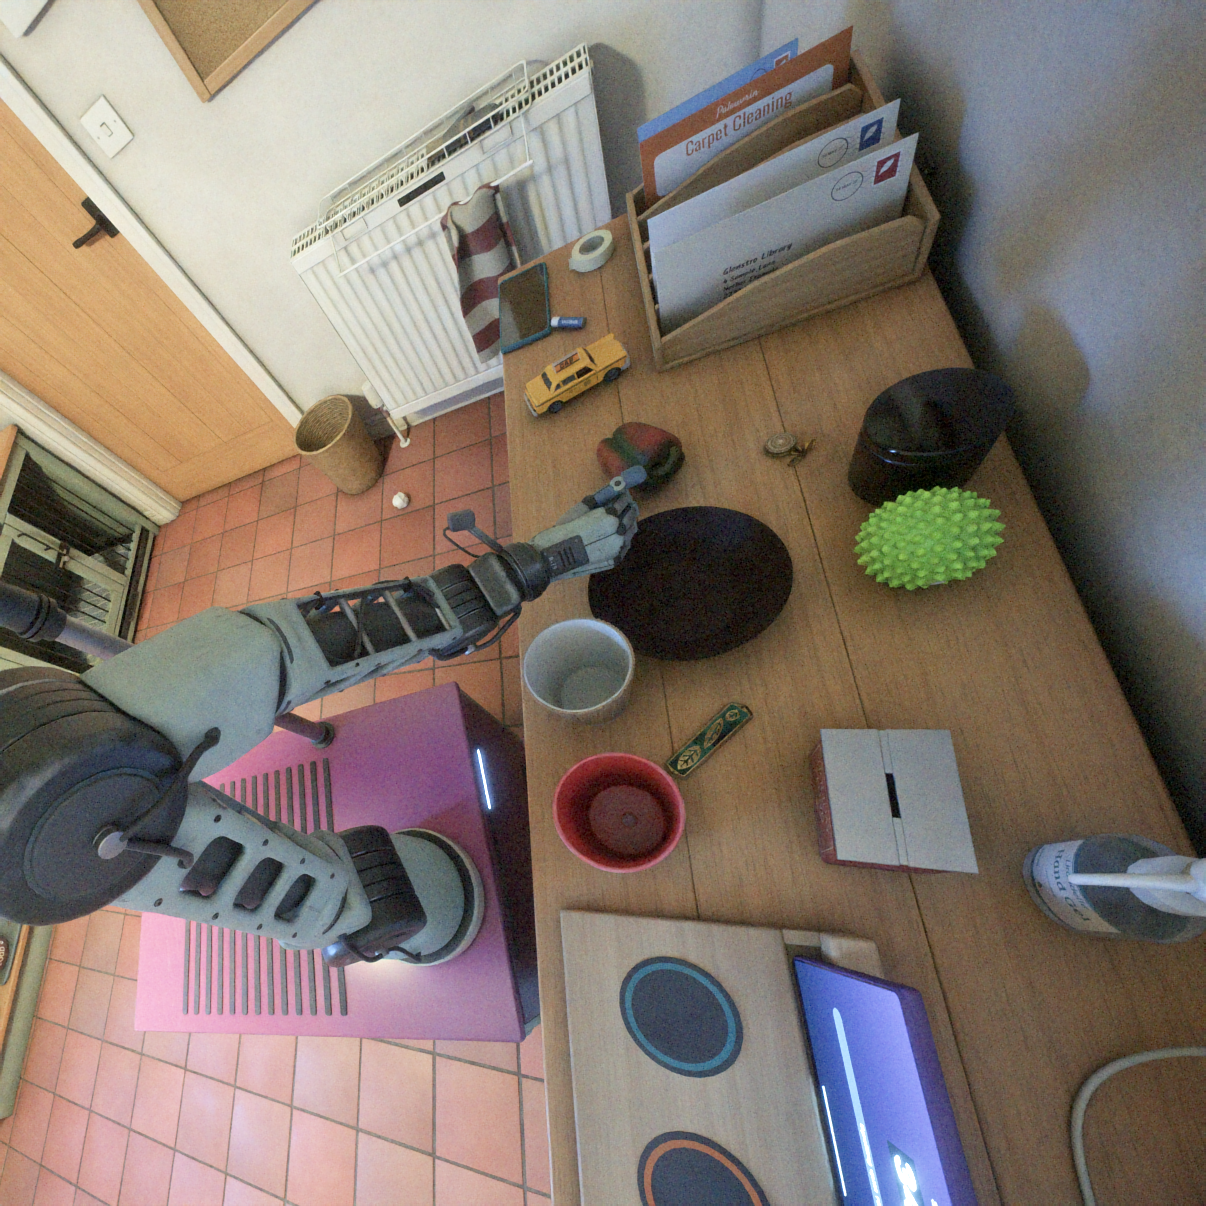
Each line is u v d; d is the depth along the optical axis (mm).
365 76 1163
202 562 2463
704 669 577
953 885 436
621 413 725
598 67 1128
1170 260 360
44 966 2151
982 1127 392
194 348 1885
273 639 347
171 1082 1677
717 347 676
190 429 2241
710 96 677
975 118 518
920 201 550
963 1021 411
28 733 262
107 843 267
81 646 627
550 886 588
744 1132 439
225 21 1089
